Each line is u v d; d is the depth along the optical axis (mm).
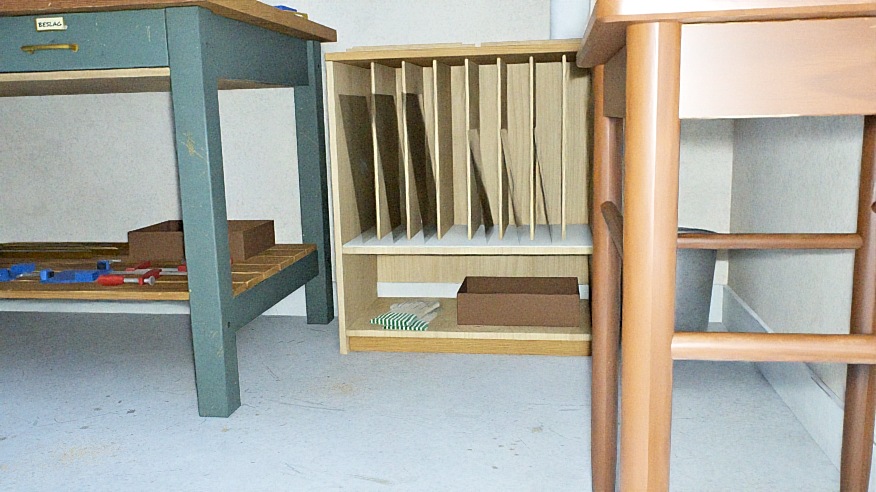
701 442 1484
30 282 1882
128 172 2531
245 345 2199
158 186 2524
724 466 1382
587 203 2308
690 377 1843
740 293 2135
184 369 2001
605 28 590
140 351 2168
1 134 2577
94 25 1559
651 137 573
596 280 1116
